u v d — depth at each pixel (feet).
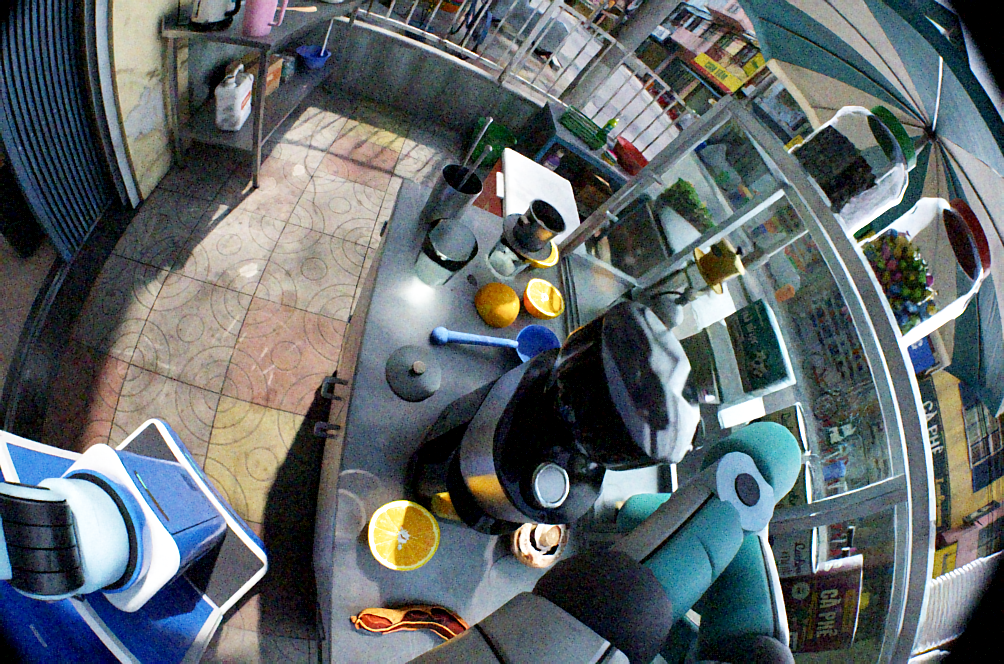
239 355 3.293
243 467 2.842
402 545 0.957
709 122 1.258
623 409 0.596
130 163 2.489
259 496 2.802
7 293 1.321
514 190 3.040
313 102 5.539
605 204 1.912
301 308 3.922
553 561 1.185
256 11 1.965
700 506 0.169
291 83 4.503
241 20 2.270
